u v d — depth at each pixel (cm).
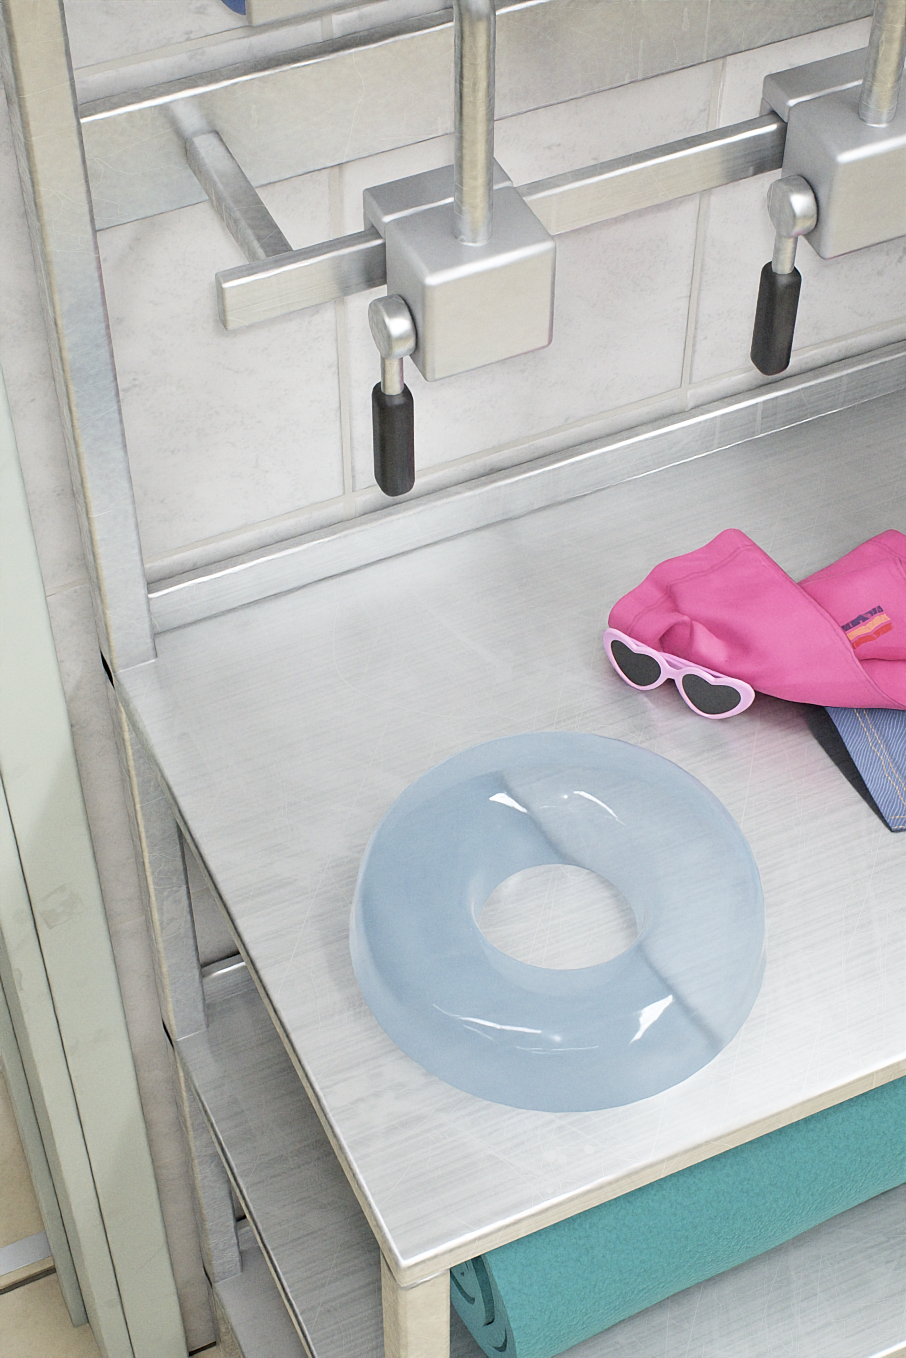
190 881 144.8
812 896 114.7
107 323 106.7
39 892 137.1
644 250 122.6
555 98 110.5
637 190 102.2
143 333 112.0
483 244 95.8
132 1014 152.4
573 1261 128.3
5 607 119.3
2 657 121.8
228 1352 186.1
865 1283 140.6
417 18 105.0
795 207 102.0
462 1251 103.3
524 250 95.7
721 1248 132.3
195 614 125.5
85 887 138.6
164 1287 177.8
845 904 114.4
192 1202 173.1
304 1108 147.9
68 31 98.6
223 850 116.2
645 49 110.8
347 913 113.9
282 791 118.6
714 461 134.1
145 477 118.8
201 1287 183.0
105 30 99.4
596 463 130.9
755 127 103.0
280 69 102.6
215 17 101.2
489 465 129.4
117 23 99.4
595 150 116.2
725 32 112.2
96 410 110.1
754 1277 140.8
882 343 136.6
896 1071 109.6
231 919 113.8
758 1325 138.8
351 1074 108.1
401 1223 103.3
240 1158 145.6
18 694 124.3
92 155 101.6
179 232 108.7
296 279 97.3
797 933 113.3
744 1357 137.5
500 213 97.1
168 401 115.8
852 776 119.5
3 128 100.6
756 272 127.6
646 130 116.7
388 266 98.0
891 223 103.8
